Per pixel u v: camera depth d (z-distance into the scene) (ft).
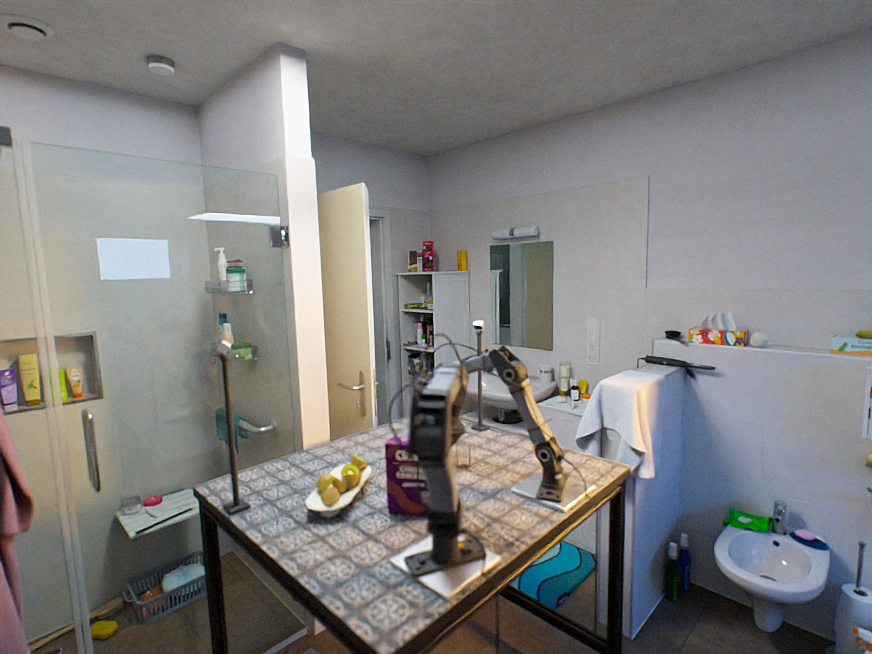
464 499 4.619
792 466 6.575
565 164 9.234
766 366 6.672
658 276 8.201
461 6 5.191
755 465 6.895
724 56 6.626
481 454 5.734
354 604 3.196
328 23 5.469
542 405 8.969
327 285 7.857
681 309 7.959
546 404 9.002
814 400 6.323
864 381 5.943
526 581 7.743
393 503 4.348
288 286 6.289
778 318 7.008
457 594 3.267
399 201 11.349
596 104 8.443
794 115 6.655
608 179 8.654
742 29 5.873
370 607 3.163
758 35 6.039
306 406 6.445
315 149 9.667
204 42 5.833
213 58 6.266
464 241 11.274
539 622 6.926
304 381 6.397
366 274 7.080
